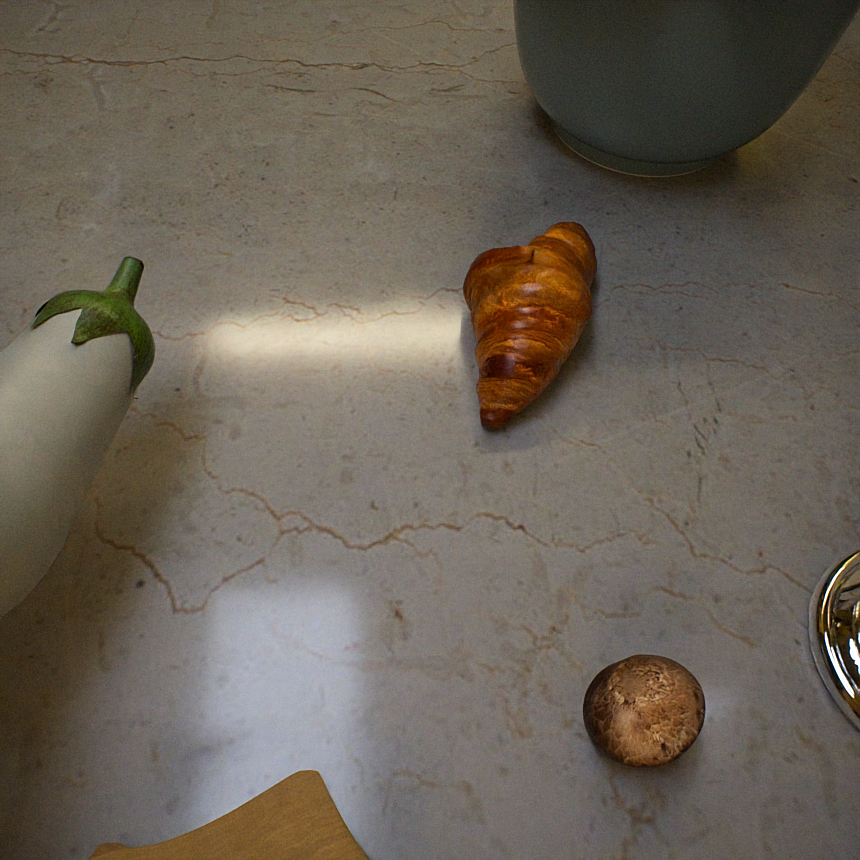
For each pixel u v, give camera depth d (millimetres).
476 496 385
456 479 390
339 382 422
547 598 357
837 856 303
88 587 353
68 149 522
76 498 298
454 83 579
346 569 362
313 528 373
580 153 533
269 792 305
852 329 455
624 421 414
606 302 461
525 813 307
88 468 303
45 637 340
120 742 317
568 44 441
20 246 470
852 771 320
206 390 416
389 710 327
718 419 416
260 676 333
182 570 359
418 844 300
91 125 537
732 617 355
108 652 337
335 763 315
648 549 373
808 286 474
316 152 529
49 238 475
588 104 464
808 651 347
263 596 353
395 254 477
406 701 330
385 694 331
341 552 366
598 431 409
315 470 391
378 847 299
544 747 321
